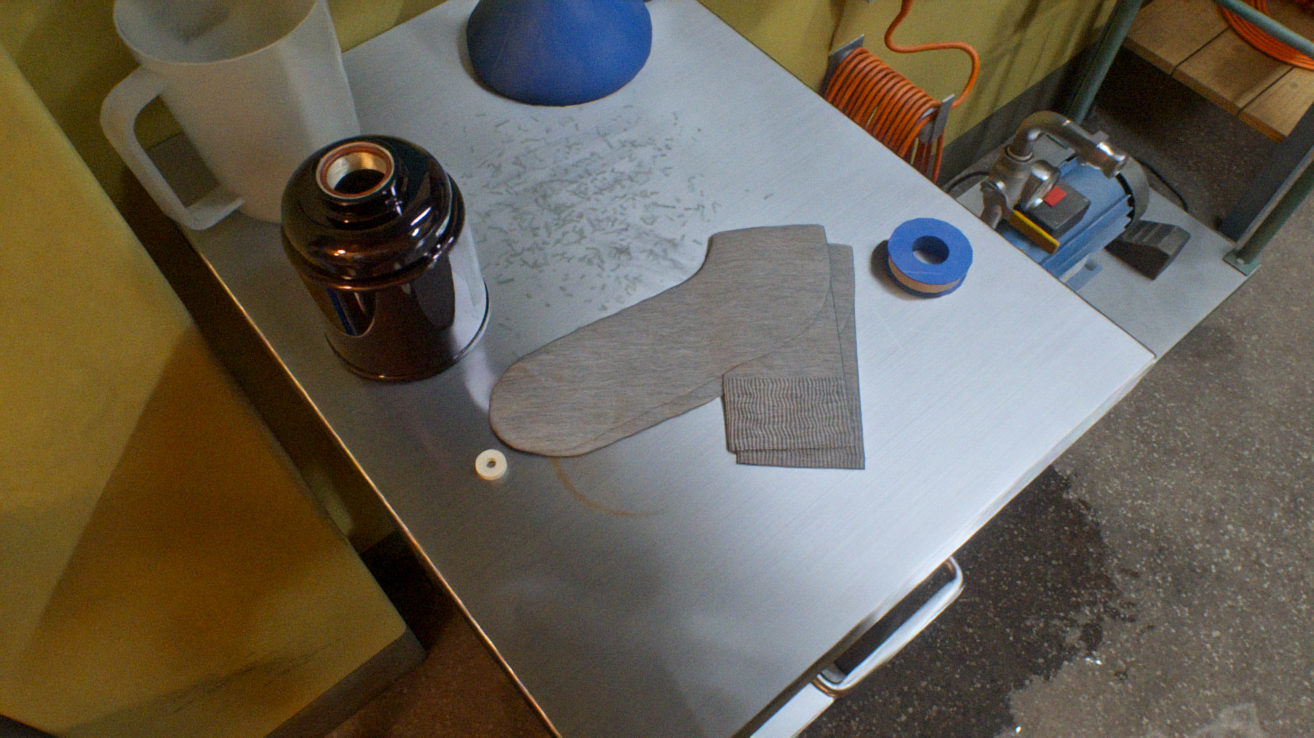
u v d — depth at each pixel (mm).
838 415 580
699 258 647
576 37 698
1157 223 1503
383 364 577
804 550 541
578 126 709
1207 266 1520
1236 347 1638
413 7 770
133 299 615
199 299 826
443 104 720
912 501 556
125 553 776
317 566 986
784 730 1160
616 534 545
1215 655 1368
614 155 695
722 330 608
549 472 565
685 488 560
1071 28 1717
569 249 650
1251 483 1507
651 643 513
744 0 1045
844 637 516
